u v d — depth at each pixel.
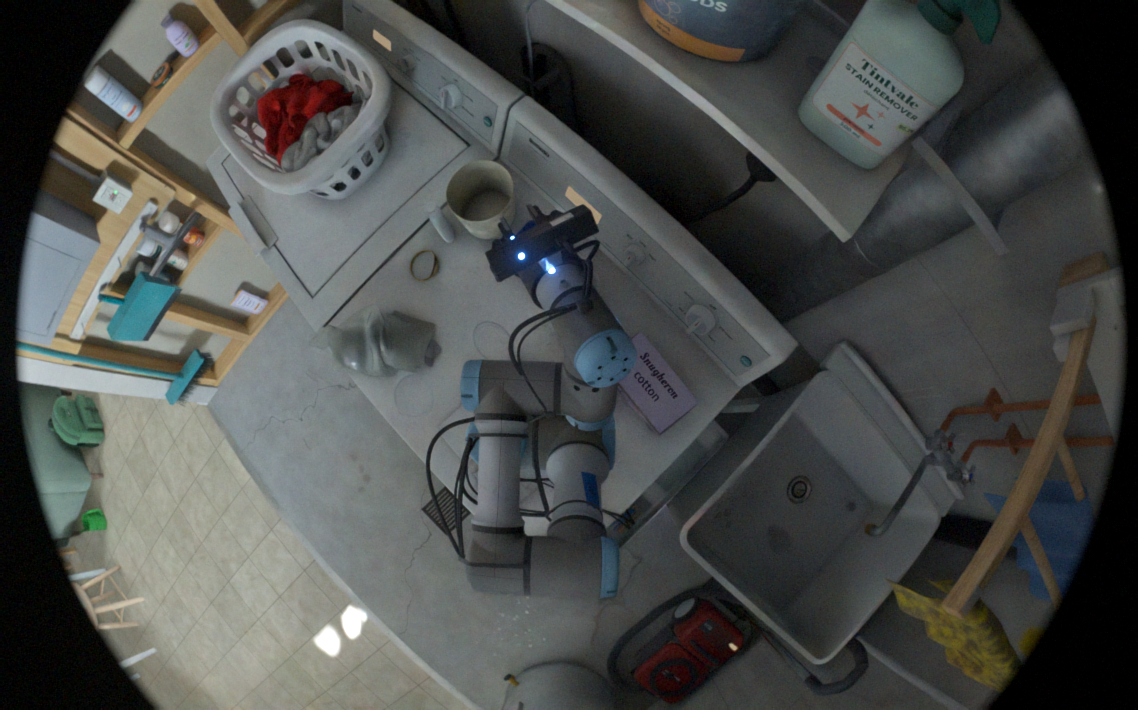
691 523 0.969
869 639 1.078
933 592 0.996
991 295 0.546
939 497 0.962
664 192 1.233
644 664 1.540
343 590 1.744
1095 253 0.312
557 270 0.574
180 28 0.675
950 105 0.405
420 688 1.681
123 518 1.757
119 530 1.745
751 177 0.761
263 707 1.625
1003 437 0.698
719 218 1.116
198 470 1.811
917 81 0.262
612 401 0.590
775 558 1.246
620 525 1.202
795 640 0.931
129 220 0.913
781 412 1.055
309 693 1.656
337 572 1.758
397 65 1.036
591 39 0.901
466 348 0.961
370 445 1.837
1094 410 0.418
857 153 0.381
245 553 1.759
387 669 1.692
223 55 0.899
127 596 1.682
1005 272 0.493
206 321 1.543
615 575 0.520
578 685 1.525
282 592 1.736
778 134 0.403
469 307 0.973
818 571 1.235
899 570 0.950
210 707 1.597
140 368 1.241
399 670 1.693
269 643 1.692
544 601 1.749
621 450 0.933
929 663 0.791
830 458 1.285
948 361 0.744
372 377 0.954
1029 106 0.244
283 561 1.759
